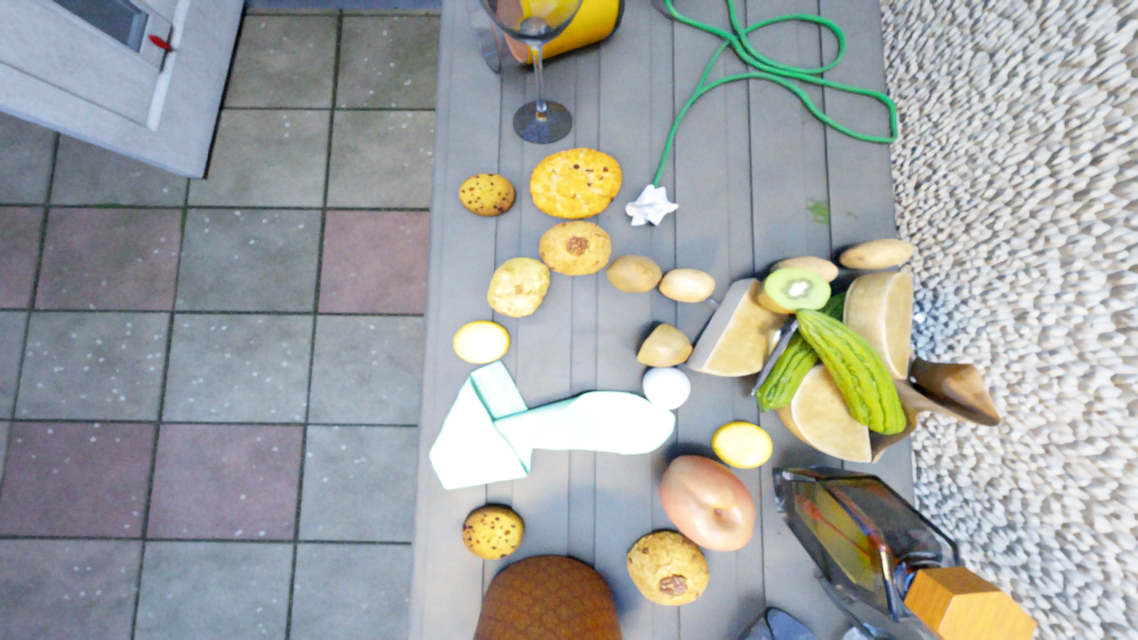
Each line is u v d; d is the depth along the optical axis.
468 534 0.278
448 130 0.324
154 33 0.752
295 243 0.887
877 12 0.332
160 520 0.826
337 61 0.937
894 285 0.249
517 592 0.250
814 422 0.271
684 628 0.281
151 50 0.751
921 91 0.319
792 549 0.286
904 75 0.335
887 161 0.319
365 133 0.913
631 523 0.288
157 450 0.842
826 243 0.312
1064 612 0.224
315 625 0.804
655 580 0.262
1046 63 0.237
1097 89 0.214
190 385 0.856
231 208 0.901
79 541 0.823
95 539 0.826
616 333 0.303
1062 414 0.226
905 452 0.295
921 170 0.318
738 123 0.323
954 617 0.163
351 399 0.851
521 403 0.295
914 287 0.322
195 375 0.859
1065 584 0.223
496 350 0.293
